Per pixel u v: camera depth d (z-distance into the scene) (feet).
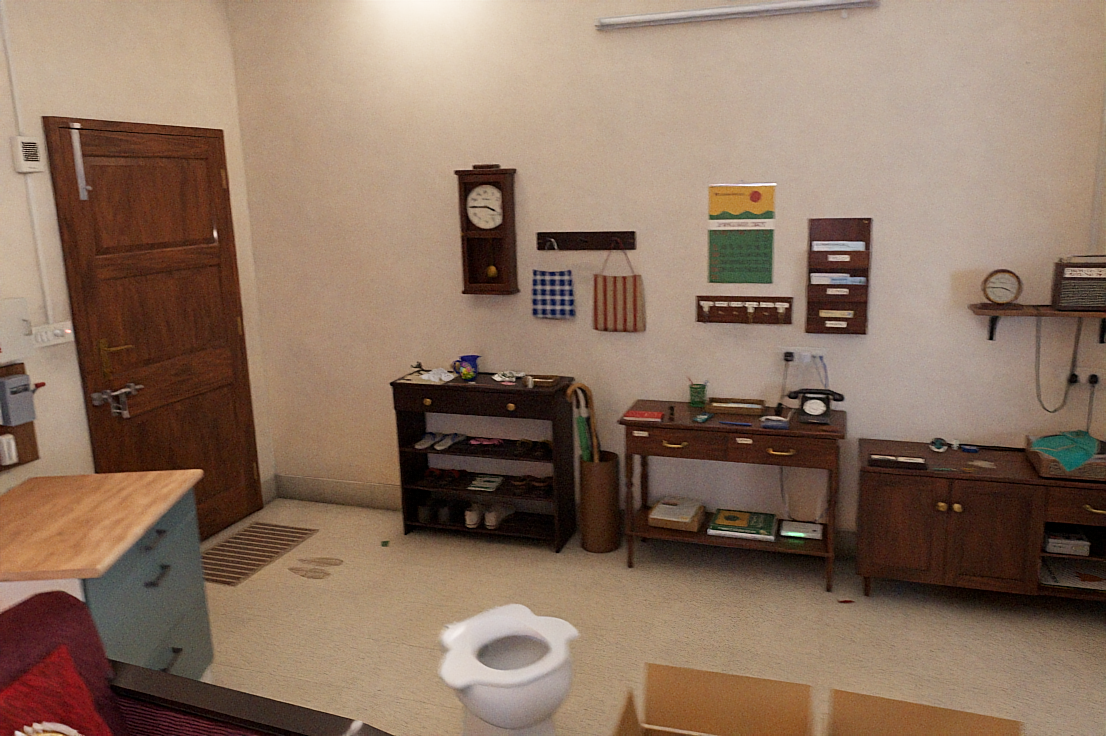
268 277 15.835
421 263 14.757
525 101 13.566
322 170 15.001
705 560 13.510
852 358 12.775
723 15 12.246
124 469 13.033
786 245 12.742
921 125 11.829
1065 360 11.862
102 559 7.536
